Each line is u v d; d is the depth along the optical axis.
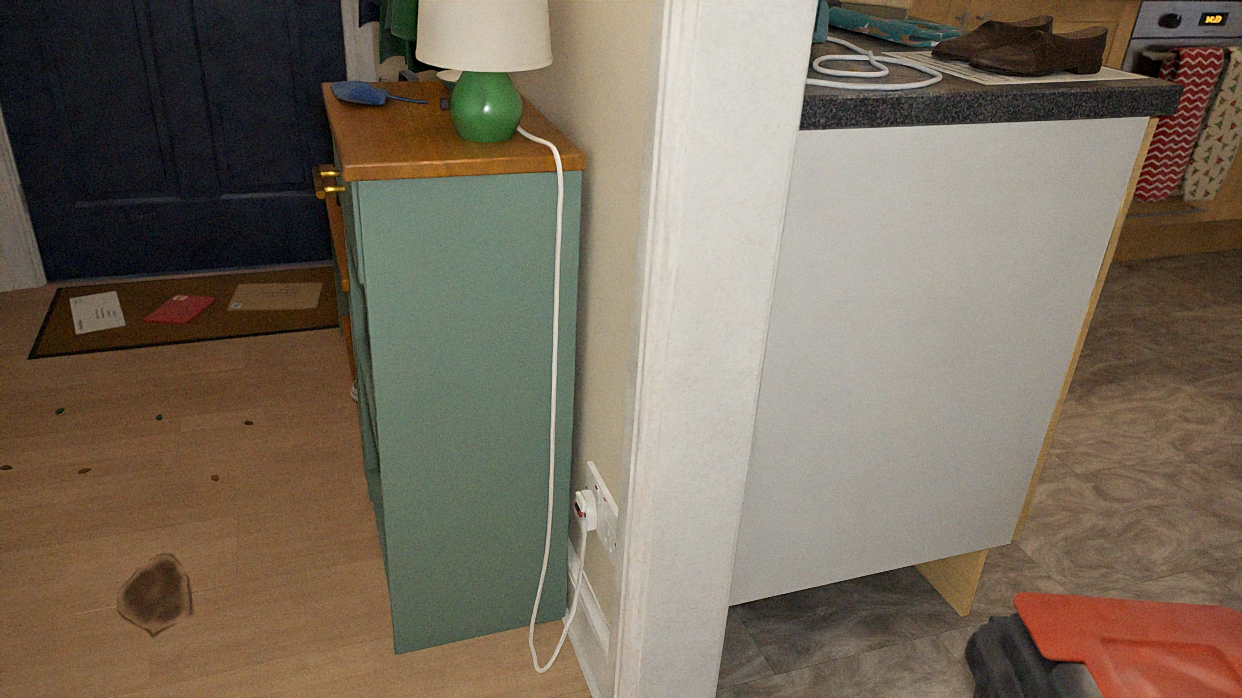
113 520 1.673
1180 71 2.673
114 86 2.366
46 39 2.275
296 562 1.601
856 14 1.439
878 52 1.290
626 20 1.015
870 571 1.432
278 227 2.668
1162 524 1.846
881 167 1.087
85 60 2.319
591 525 1.312
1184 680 0.819
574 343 1.278
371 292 1.141
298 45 2.472
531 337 1.249
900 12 1.583
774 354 1.163
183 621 1.467
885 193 1.106
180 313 2.394
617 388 1.187
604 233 1.169
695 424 1.065
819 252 1.113
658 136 0.922
